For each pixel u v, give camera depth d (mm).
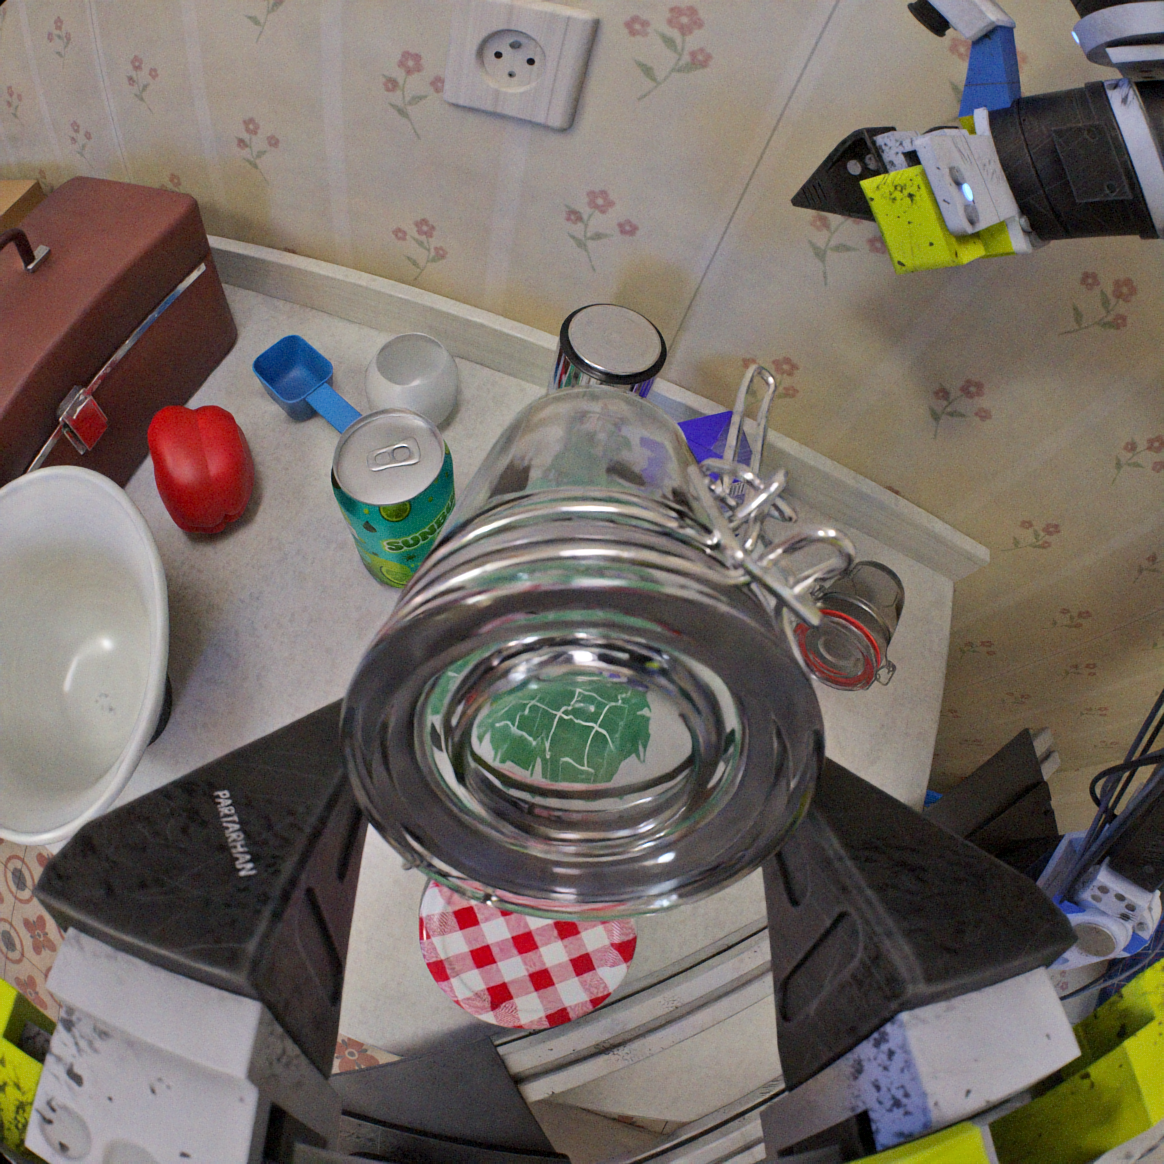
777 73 210
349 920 68
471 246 379
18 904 806
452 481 326
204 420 340
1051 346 273
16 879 828
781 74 209
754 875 376
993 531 437
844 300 320
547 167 305
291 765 68
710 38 203
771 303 345
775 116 233
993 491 400
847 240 283
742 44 201
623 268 361
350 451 305
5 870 824
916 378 347
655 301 377
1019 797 380
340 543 400
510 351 445
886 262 284
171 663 346
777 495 69
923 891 56
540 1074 274
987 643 588
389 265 415
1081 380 279
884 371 354
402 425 316
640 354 288
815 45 188
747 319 364
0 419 223
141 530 239
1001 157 127
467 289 419
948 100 183
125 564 265
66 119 279
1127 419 279
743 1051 327
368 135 305
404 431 314
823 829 70
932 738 437
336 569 393
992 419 344
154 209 288
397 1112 239
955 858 62
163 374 364
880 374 358
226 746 338
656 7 195
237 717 346
